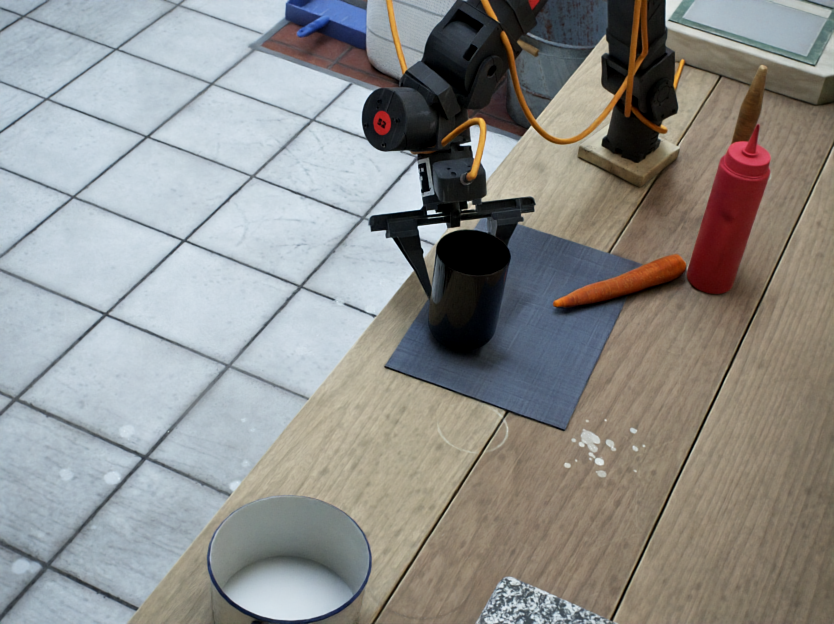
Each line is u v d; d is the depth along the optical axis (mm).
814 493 1331
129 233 2975
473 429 1347
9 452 2474
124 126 3275
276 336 2778
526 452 1331
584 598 1206
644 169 1689
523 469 1314
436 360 1413
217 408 2610
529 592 1107
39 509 2383
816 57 1880
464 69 1363
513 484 1298
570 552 1243
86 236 2953
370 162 3270
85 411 2568
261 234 3021
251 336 2770
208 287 2869
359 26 3739
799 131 1826
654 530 1278
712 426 1386
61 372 2638
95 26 3603
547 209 1635
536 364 1424
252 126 3331
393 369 1397
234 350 2734
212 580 1089
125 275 2870
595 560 1239
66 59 3469
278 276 2920
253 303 2846
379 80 3549
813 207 1696
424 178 1418
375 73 3573
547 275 1537
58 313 2762
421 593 1192
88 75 3424
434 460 1311
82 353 2683
